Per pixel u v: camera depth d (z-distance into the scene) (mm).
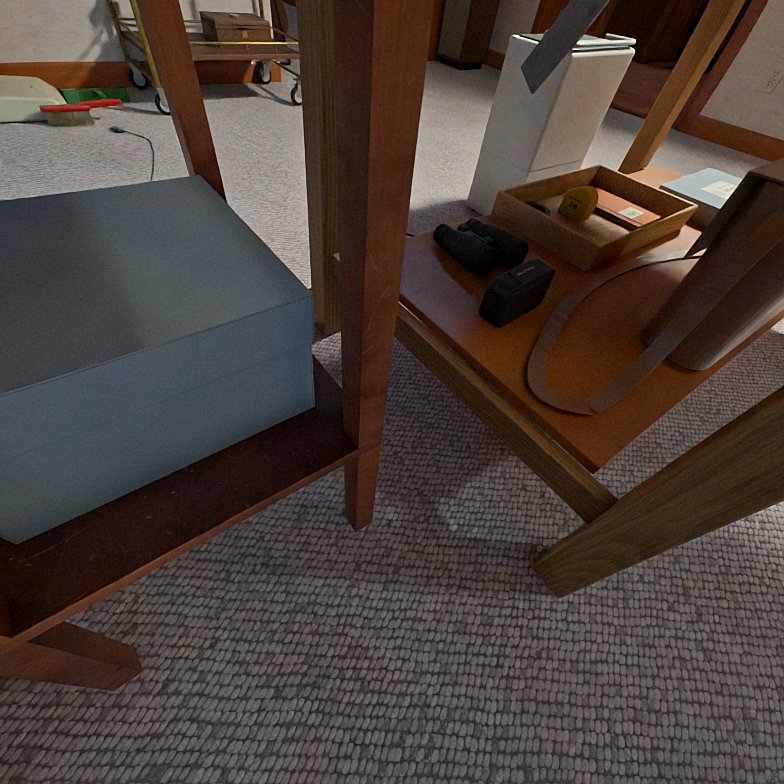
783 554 671
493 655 534
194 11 1871
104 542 338
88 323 281
